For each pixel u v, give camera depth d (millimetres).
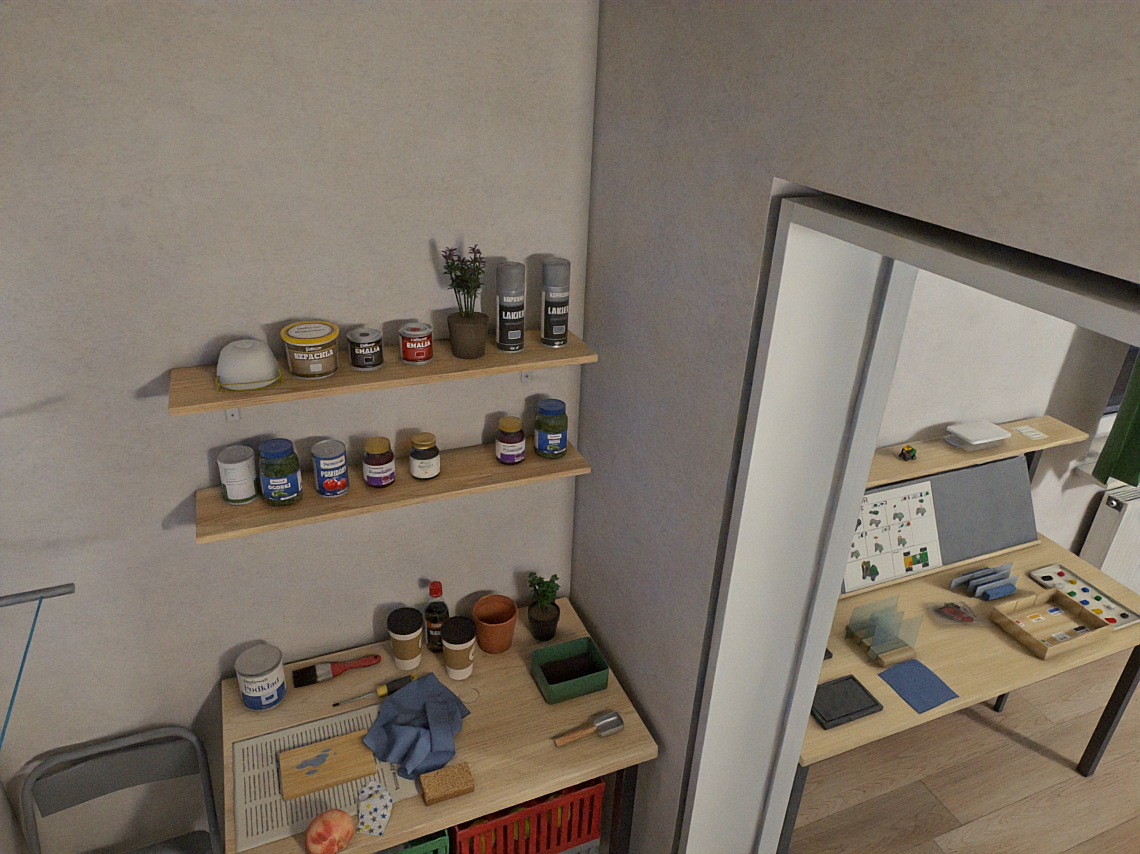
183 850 2014
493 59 1621
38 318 1509
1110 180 745
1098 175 755
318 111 1538
